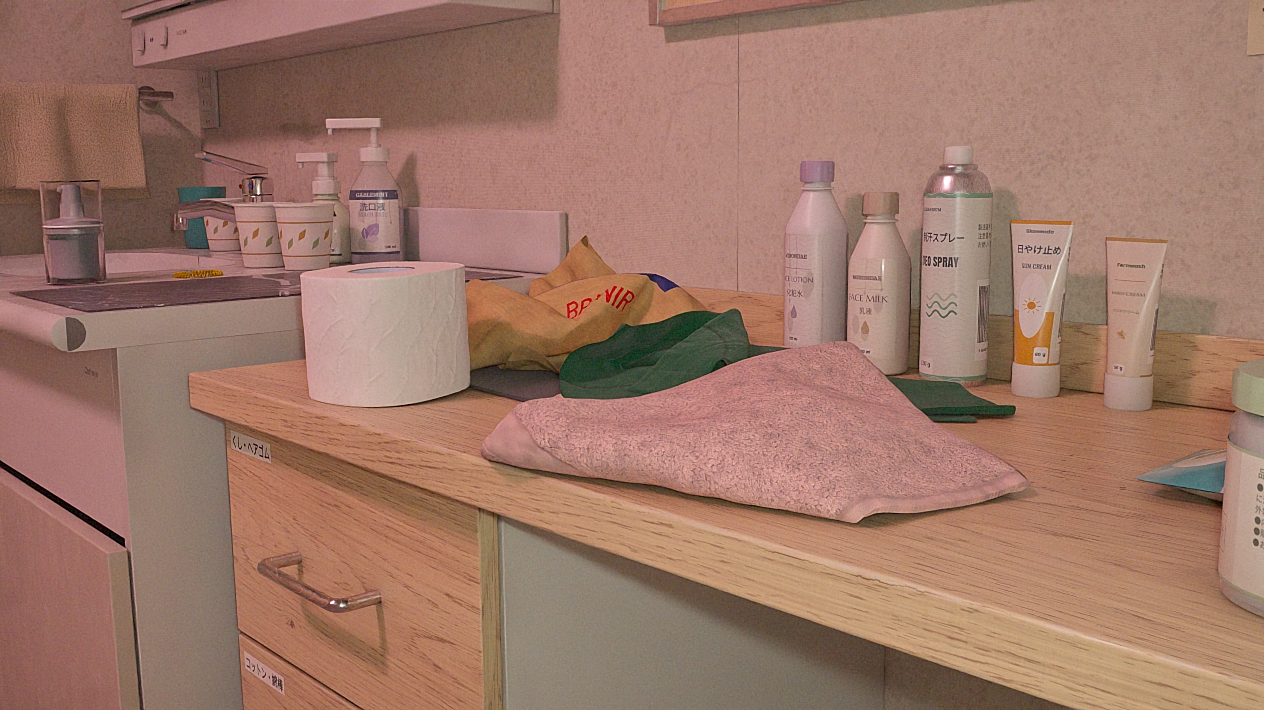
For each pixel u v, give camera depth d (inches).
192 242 74.21
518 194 54.51
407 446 29.55
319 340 33.83
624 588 32.97
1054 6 34.59
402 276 32.97
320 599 33.19
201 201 66.25
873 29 39.36
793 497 22.29
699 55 45.30
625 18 48.10
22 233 73.17
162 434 41.22
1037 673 17.20
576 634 31.98
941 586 18.60
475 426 30.76
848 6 40.00
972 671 18.03
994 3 36.01
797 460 22.87
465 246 56.99
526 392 34.70
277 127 71.44
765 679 37.39
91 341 39.31
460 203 58.01
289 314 43.90
